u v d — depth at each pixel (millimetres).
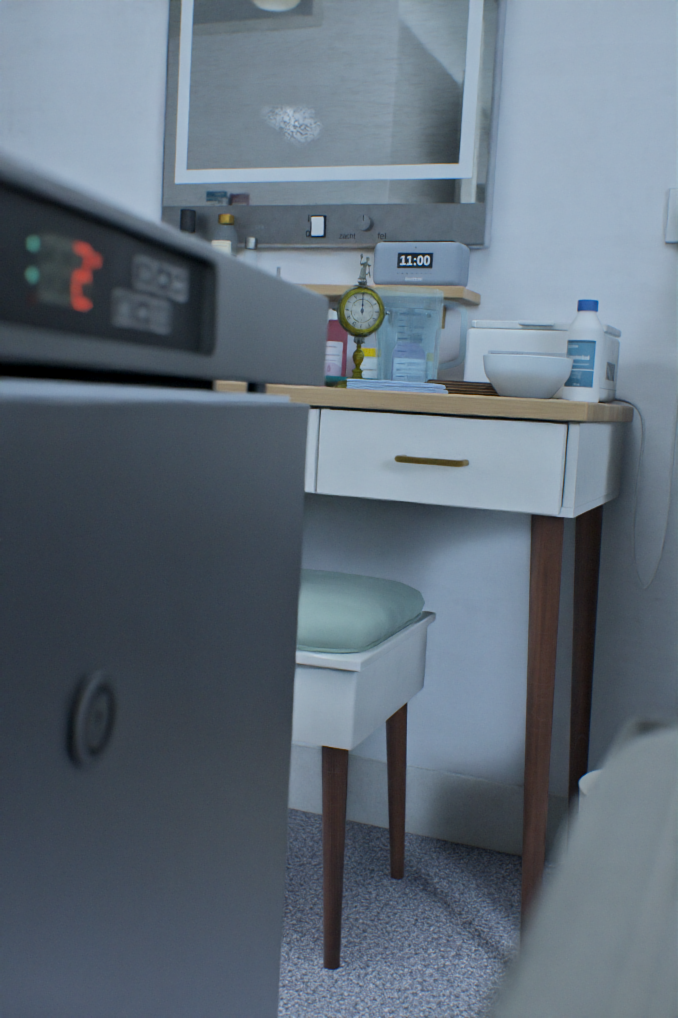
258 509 564
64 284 335
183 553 459
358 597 1467
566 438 1381
